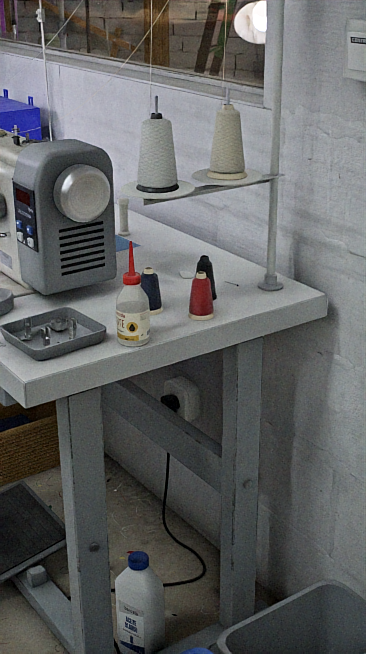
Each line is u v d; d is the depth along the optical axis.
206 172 1.399
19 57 2.312
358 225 1.428
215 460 1.646
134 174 1.966
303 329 1.606
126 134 1.958
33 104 2.307
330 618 1.502
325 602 1.494
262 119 1.562
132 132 1.935
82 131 2.122
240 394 1.517
